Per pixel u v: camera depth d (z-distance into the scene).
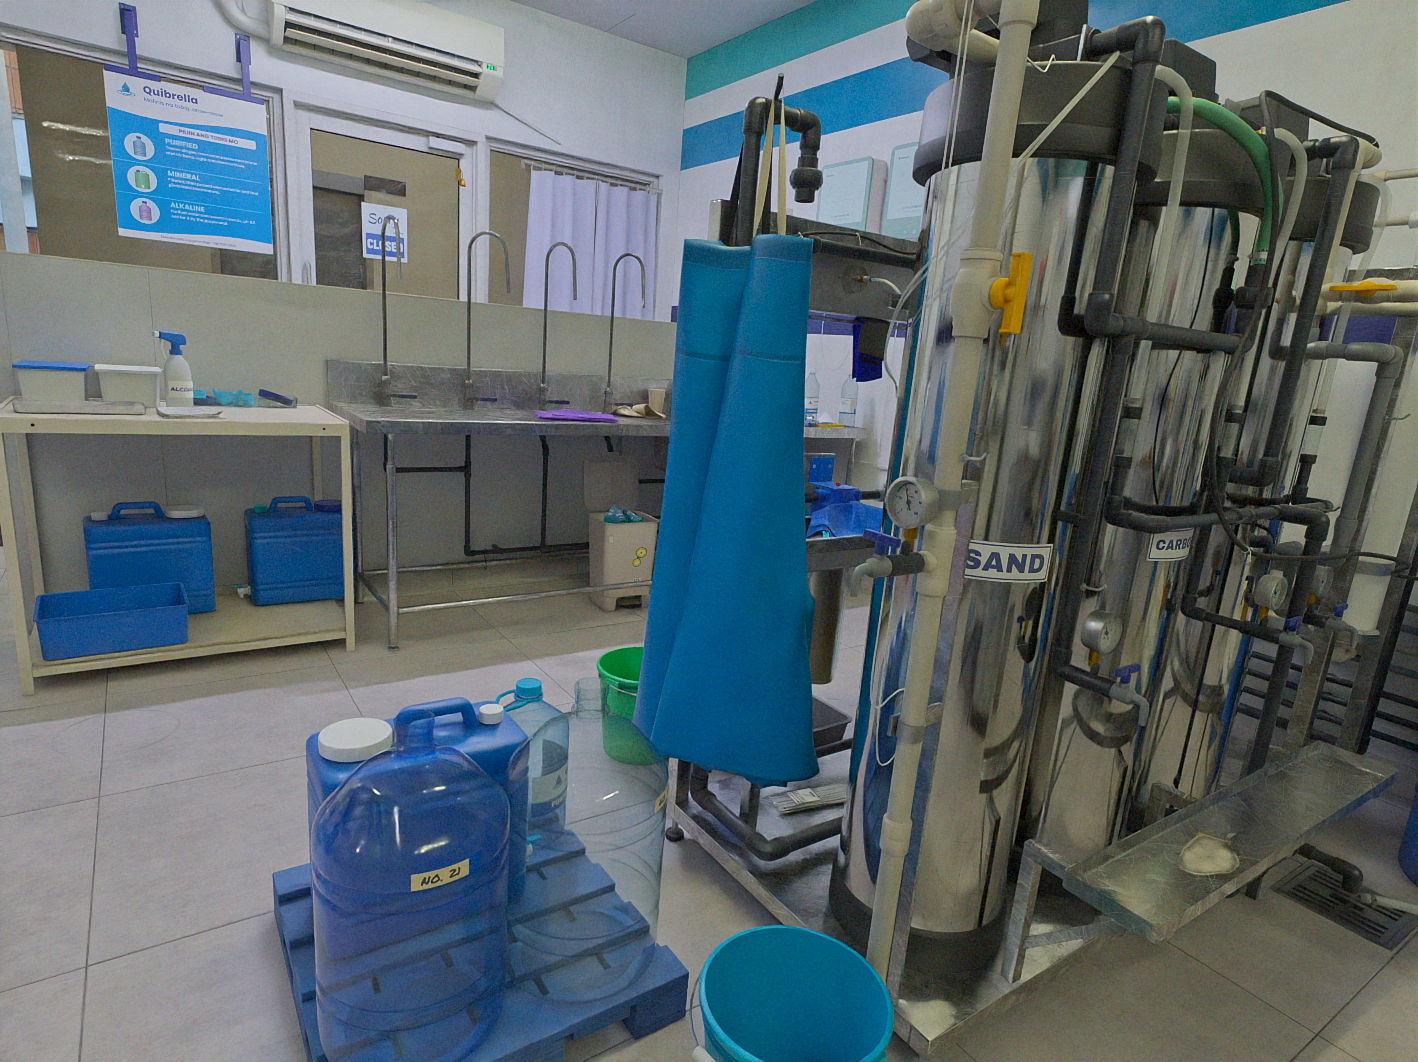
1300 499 1.757
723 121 4.707
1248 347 1.348
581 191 4.761
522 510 3.642
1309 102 2.399
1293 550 1.639
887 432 3.828
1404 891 1.909
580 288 4.882
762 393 1.474
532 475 3.629
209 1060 1.234
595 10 4.356
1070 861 1.289
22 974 1.366
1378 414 1.515
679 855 1.813
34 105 4.821
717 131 4.761
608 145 4.805
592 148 4.754
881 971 1.199
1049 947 1.471
